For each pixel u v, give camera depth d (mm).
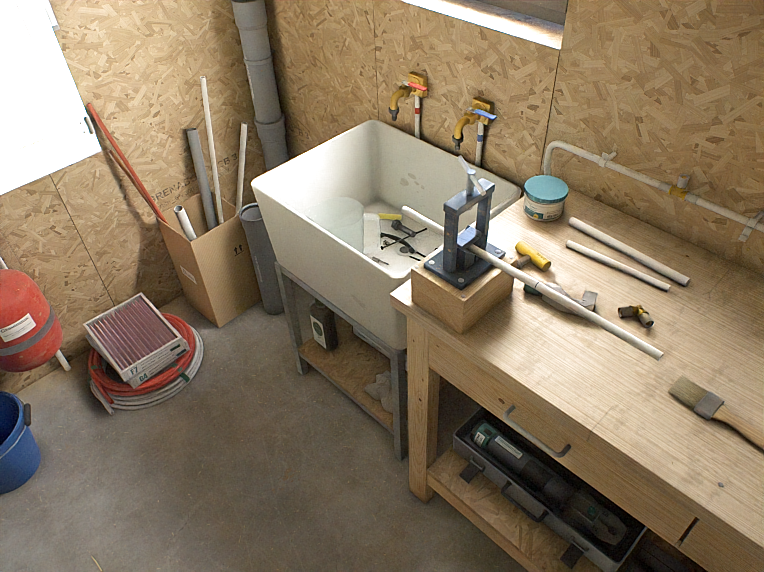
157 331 2271
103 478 1994
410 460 1788
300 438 2080
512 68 1494
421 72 1728
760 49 1078
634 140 1355
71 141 1544
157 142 2185
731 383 1096
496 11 1557
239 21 2040
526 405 1168
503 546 1639
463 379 1290
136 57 1981
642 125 1322
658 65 1228
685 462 987
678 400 1075
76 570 1777
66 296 2220
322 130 2256
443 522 1847
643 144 1344
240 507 1905
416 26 1650
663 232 1413
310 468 1996
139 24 1936
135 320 2301
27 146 1472
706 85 1180
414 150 1861
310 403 2184
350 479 1962
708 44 1138
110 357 2137
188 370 2266
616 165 1362
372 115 1993
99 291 2312
